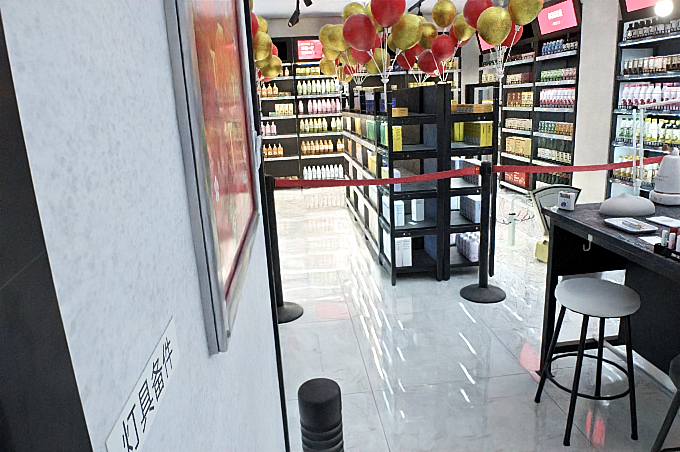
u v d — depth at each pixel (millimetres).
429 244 3799
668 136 3740
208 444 377
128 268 233
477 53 7931
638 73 4011
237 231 603
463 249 3742
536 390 2187
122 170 235
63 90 177
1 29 119
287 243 4735
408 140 4126
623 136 4301
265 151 7570
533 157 5913
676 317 1899
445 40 4109
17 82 146
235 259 565
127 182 241
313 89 7415
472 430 1948
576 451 1791
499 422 1986
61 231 168
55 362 135
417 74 7874
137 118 264
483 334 2738
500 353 2525
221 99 544
